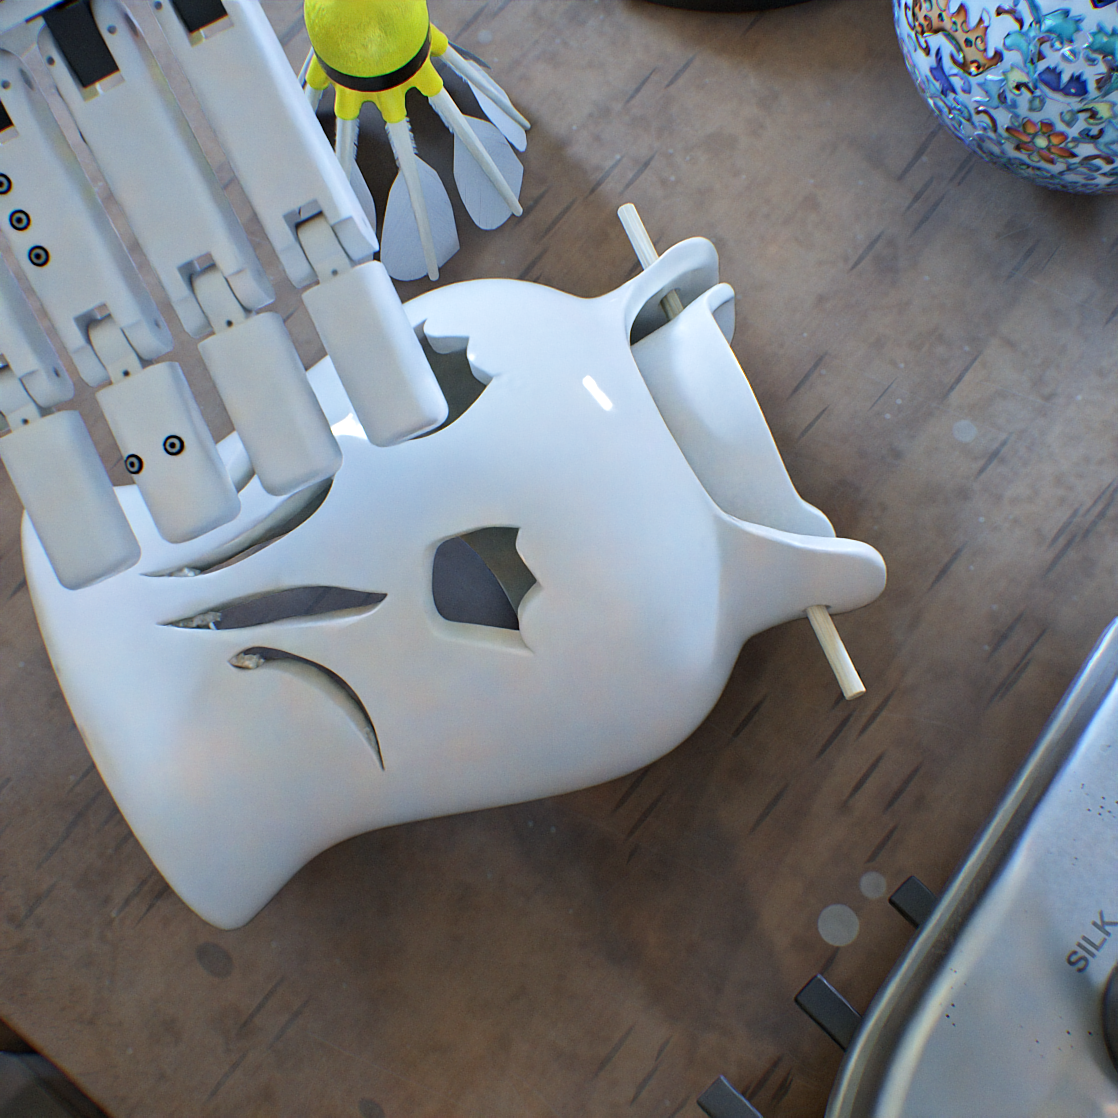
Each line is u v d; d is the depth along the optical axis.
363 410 0.300
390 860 0.414
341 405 0.342
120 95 0.293
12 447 0.308
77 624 0.331
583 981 0.405
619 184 0.460
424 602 0.327
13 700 0.428
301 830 0.352
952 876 0.387
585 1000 0.404
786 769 0.417
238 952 0.410
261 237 0.459
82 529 0.308
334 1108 0.400
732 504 0.354
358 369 0.299
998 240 0.451
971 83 0.396
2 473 0.444
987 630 0.424
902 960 0.381
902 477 0.435
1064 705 0.394
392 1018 0.405
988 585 0.427
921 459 0.436
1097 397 0.439
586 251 0.455
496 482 0.324
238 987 0.408
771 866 0.411
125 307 0.303
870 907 0.407
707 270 0.387
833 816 0.413
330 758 0.340
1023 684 0.420
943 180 0.457
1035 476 0.434
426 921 0.410
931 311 0.447
